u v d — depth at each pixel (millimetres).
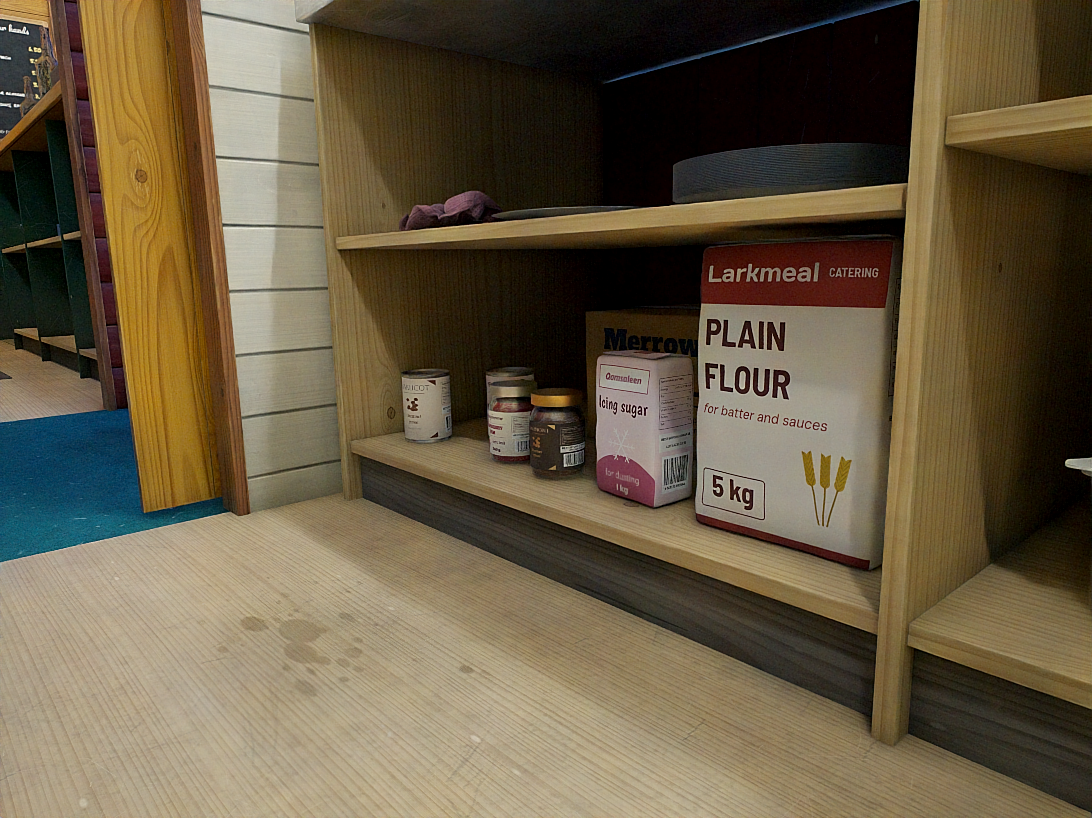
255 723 630
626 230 747
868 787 537
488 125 1322
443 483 1030
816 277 660
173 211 1135
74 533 1109
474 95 1295
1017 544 722
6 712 653
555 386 1507
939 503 580
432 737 606
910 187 515
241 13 1082
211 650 754
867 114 1116
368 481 1227
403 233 1017
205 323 1156
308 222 1186
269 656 739
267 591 891
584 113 1465
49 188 3343
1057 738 517
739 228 757
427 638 769
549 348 1483
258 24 1099
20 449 1663
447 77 1256
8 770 576
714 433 762
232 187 1104
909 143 1078
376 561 975
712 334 748
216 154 1084
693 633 751
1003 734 543
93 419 1996
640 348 1101
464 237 916
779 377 697
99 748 601
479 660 723
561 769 564
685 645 743
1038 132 464
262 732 617
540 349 1468
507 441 1041
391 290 1238
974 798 524
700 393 772
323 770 568
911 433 537
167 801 538
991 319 603
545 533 903
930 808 515
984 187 559
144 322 1128
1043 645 533
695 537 758
